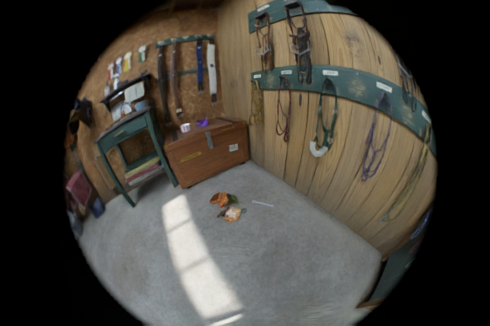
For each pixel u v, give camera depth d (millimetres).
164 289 304
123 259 333
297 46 379
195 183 1098
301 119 683
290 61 509
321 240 593
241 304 321
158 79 753
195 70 987
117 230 535
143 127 672
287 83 574
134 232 599
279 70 593
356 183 501
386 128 253
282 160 998
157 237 626
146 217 761
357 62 209
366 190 446
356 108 361
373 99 247
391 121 193
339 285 291
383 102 203
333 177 639
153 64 629
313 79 461
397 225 216
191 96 1164
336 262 433
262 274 478
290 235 669
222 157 1167
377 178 369
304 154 781
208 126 1060
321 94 452
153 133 756
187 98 1147
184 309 225
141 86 619
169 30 401
